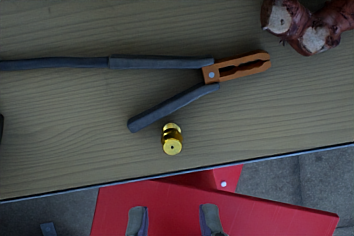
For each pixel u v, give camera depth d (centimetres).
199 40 40.6
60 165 45.0
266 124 43.9
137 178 45.9
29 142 44.0
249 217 56.2
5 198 46.3
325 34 37.4
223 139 44.3
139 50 40.8
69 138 43.9
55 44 40.5
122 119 43.3
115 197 54.7
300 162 145.4
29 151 44.3
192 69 41.6
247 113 43.4
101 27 40.0
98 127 43.5
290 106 43.2
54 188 45.9
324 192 149.8
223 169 144.2
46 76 41.5
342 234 156.3
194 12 39.7
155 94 42.4
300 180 147.9
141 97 42.5
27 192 46.0
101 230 56.4
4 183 45.6
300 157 144.8
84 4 39.2
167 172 45.7
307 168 146.3
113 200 54.8
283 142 44.6
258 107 43.2
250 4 39.6
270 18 36.7
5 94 42.1
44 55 40.8
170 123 43.0
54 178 45.5
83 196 148.2
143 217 27.4
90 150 44.4
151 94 42.4
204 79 40.1
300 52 38.9
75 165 45.0
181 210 55.6
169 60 39.3
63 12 39.4
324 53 41.4
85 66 39.8
